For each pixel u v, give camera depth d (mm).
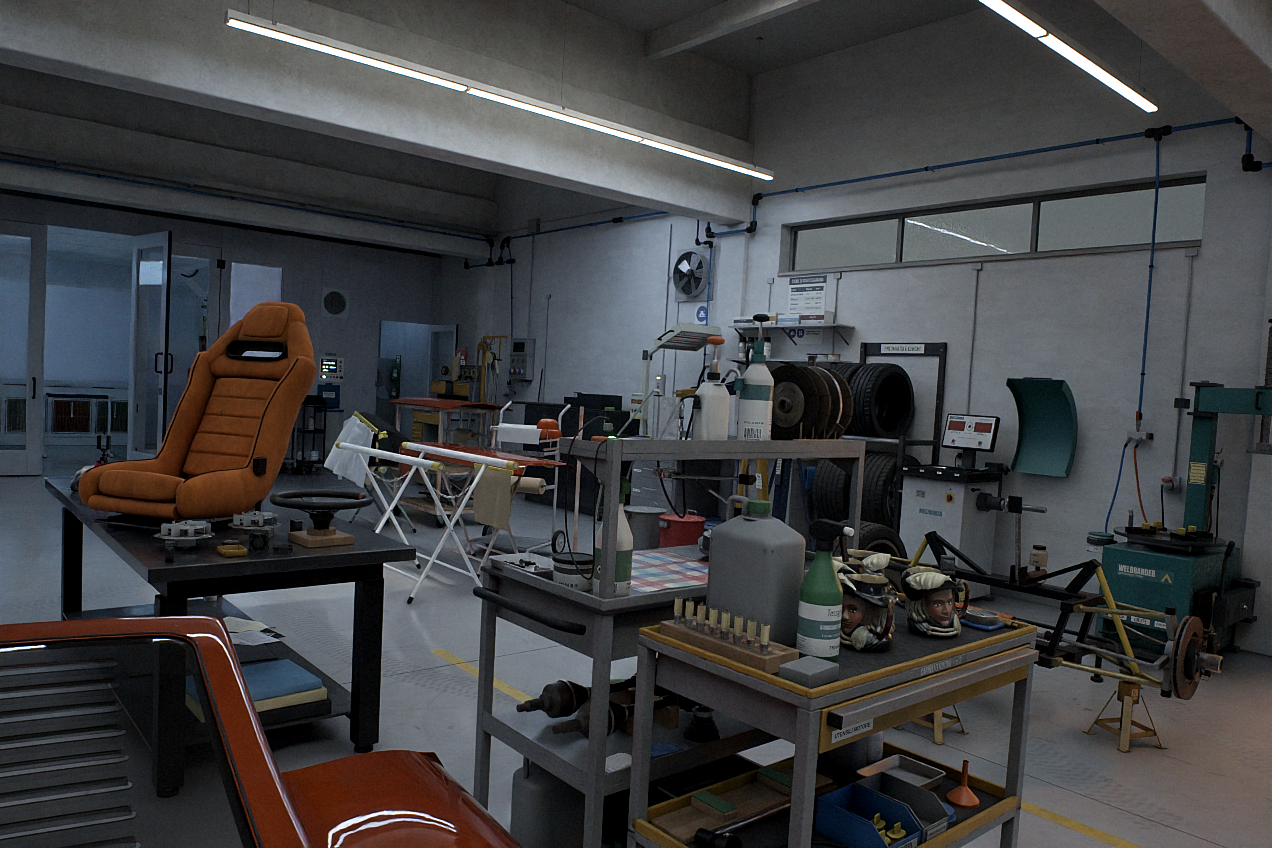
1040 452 6274
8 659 3935
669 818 1906
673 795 2500
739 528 1844
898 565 3498
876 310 7371
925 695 1706
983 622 2049
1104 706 3769
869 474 6689
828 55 7756
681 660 1770
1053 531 6238
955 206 6978
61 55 4803
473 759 3210
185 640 2031
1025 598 6387
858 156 7514
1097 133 6018
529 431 7030
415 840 1577
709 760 2150
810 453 2320
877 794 1938
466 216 11598
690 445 2035
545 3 6896
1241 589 5094
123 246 11907
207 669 1922
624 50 7432
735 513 4750
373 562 3036
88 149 8788
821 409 2387
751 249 8434
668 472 2170
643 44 7559
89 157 8800
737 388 2259
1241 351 5362
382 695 3797
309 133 10289
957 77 6817
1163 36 3722
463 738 3393
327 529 3115
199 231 10908
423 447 6250
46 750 3049
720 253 8662
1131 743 3695
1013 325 6472
